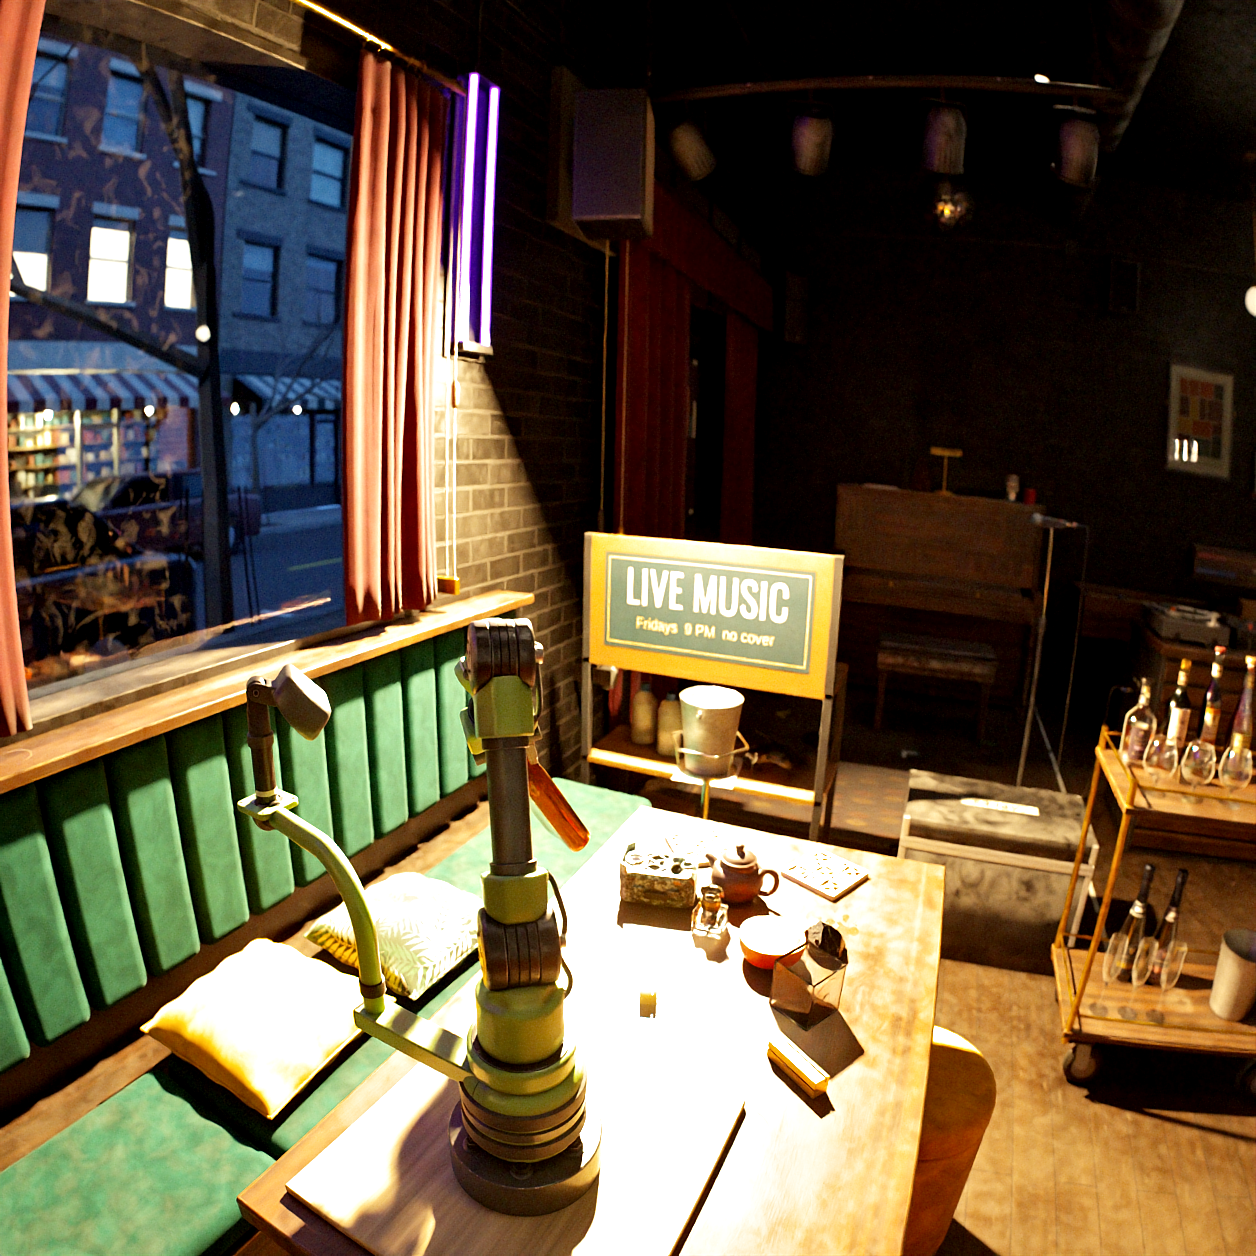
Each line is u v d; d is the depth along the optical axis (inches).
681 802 119.07
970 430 198.36
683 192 146.29
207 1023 47.18
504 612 98.82
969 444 199.24
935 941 47.43
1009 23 108.17
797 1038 39.26
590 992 43.30
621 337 119.20
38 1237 29.69
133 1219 33.41
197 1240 33.72
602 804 95.64
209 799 57.60
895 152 184.40
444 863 79.98
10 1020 39.64
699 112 155.94
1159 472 175.76
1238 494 165.58
